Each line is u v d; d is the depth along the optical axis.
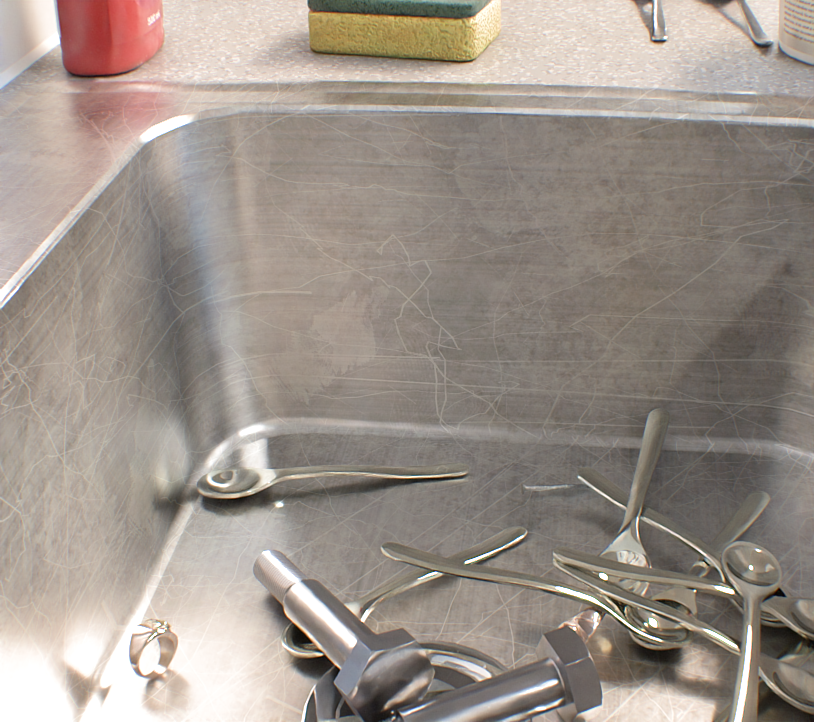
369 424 0.699
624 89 0.636
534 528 0.622
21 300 0.475
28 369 0.480
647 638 0.529
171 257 0.633
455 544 0.613
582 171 0.625
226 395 0.685
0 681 0.449
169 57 0.722
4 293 0.465
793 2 0.678
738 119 0.605
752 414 0.667
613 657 0.542
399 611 0.572
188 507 0.642
